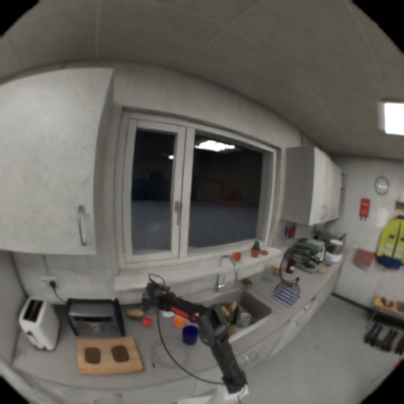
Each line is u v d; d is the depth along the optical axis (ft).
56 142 1.248
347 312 4.419
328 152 6.528
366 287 4.303
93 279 2.572
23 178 1.091
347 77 1.371
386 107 1.146
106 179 2.526
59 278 2.217
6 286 1.132
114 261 2.774
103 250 2.627
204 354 1.882
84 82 1.224
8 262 1.419
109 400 1.013
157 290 2.024
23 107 0.867
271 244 4.919
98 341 1.690
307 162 3.899
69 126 1.286
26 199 1.146
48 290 2.078
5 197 0.960
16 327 0.888
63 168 1.348
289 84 2.533
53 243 1.375
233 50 1.902
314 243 4.429
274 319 2.619
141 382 1.184
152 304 2.024
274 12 0.769
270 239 4.970
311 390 1.406
